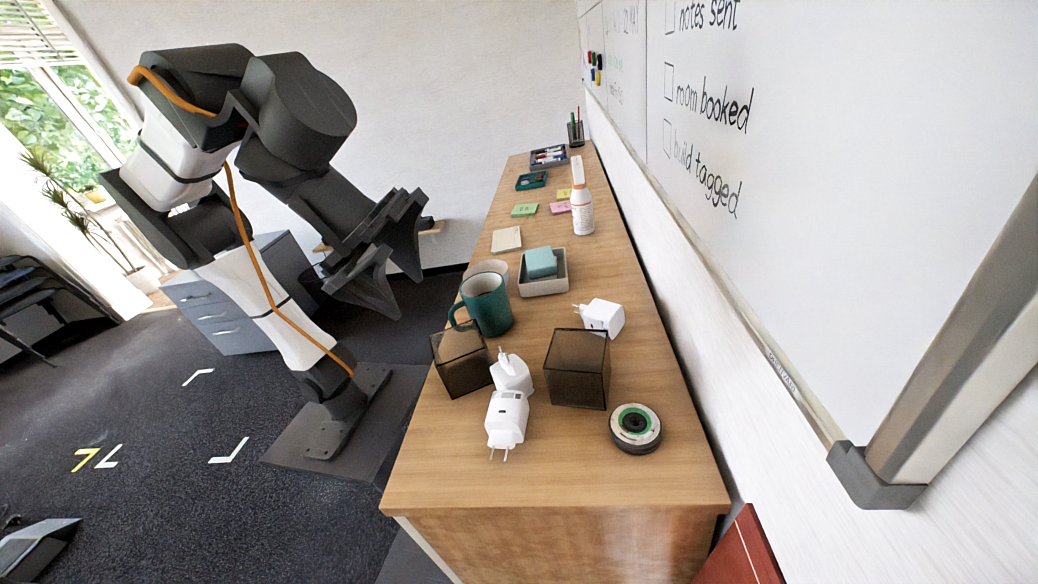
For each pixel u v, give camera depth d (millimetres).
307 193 313
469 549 500
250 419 1742
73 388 2345
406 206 351
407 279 2592
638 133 573
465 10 1658
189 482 1507
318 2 1684
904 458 138
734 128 248
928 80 114
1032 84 89
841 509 207
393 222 339
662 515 393
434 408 538
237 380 2028
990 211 102
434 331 2007
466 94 1864
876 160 137
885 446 144
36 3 3173
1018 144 93
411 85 1860
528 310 687
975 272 106
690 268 436
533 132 1947
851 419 169
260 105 268
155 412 1949
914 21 116
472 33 1708
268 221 2414
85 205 3549
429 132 1991
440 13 1672
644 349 545
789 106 185
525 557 501
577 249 839
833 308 172
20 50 3043
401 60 1797
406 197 364
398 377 709
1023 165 93
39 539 1355
